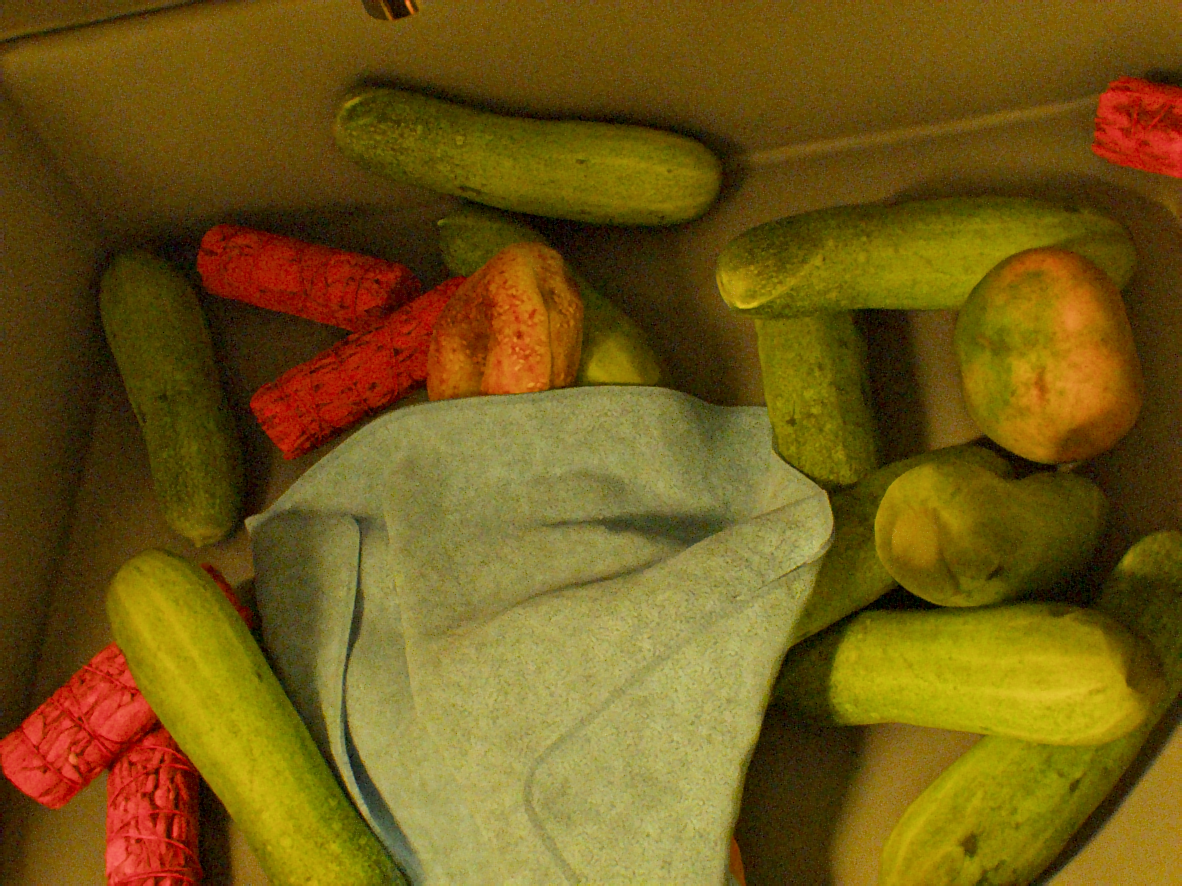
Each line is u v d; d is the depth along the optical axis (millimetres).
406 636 810
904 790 774
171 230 1035
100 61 945
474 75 939
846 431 820
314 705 817
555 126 938
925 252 833
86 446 987
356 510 879
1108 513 789
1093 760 722
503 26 914
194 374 945
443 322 897
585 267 964
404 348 930
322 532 868
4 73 954
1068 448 790
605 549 807
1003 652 694
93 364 1003
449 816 788
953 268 836
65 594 945
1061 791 717
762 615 725
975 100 933
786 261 819
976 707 707
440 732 759
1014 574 692
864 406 833
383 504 860
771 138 960
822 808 780
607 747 732
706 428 868
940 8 892
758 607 726
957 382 868
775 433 844
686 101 944
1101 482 822
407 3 661
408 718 793
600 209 938
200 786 867
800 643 778
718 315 925
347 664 822
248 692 788
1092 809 730
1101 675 665
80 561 955
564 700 745
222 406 942
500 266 862
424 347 930
